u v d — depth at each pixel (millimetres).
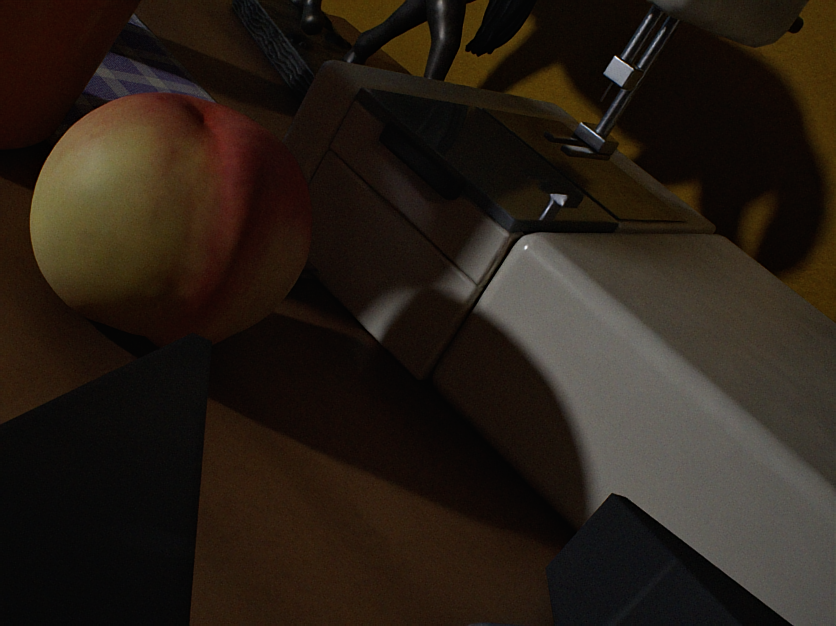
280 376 384
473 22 838
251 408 359
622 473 378
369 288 439
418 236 424
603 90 777
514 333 401
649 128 758
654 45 480
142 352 354
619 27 768
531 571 364
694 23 428
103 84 508
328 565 315
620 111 493
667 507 369
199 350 77
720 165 730
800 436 364
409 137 414
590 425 385
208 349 78
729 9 425
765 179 713
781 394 390
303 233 345
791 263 706
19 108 394
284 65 650
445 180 405
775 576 349
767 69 709
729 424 356
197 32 643
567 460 391
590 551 92
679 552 85
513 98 554
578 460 388
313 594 302
